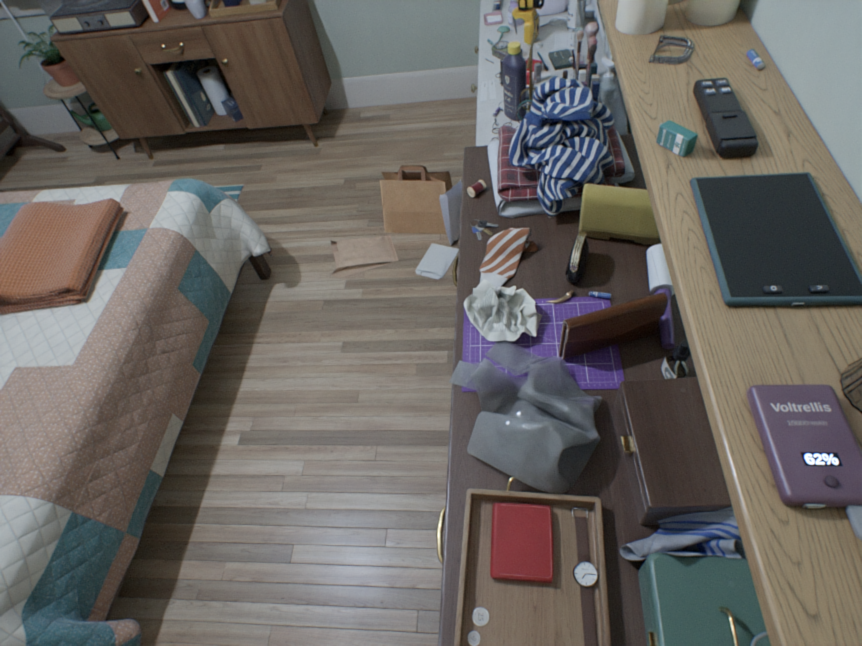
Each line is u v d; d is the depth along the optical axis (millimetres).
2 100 3470
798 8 708
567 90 1231
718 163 656
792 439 426
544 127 1185
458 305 1145
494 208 1316
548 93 1281
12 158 3488
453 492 901
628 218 1125
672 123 672
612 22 900
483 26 2133
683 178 648
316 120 2935
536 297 1130
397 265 2449
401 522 1741
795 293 517
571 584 790
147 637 1636
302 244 2622
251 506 1843
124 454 1560
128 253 1821
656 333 1037
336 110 3331
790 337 500
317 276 2474
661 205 626
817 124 671
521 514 842
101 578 1450
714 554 763
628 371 996
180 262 1871
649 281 1083
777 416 439
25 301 1682
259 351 2251
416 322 2233
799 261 539
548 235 1235
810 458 416
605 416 948
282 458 1937
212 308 2012
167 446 1732
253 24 2550
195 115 3020
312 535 1754
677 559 719
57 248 1772
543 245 1218
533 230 1252
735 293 526
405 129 3105
